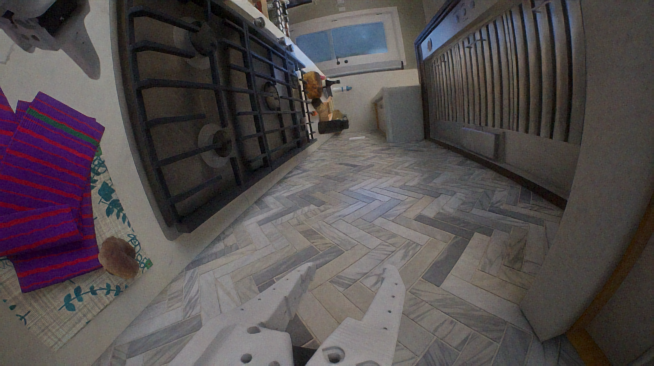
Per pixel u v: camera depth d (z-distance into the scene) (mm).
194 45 252
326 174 630
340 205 400
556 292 78
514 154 363
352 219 338
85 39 59
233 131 412
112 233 151
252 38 415
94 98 129
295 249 281
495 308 126
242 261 263
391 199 389
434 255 217
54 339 57
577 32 125
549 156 252
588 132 57
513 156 368
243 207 444
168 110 239
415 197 376
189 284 217
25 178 61
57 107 88
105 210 146
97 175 139
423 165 568
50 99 79
